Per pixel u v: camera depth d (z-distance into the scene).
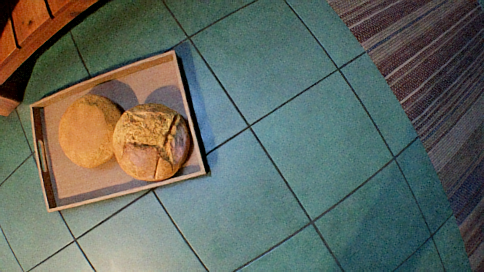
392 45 0.815
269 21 0.826
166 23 0.826
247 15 0.827
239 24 0.825
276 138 0.795
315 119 0.799
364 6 0.827
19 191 0.779
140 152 0.668
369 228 0.771
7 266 0.753
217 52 0.816
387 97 0.806
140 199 0.780
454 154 0.784
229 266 0.763
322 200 0.780
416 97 0.800
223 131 0.796
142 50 0.818
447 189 0.775
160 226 0.774
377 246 0.766
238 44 0.819
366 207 0.777
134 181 0.777
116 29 0.826
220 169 0.787
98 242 0.768
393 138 0.795
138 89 0.800
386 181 0.783
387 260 0.761
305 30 0.823
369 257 0.763
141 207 0.778
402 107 0.802
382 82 0.810
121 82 0.802
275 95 0.805
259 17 0.827
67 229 0.770
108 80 0.798
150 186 0.734
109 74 0.761
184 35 0.822
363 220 0.773
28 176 0.784
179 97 0.797
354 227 0.772
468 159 0.782
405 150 0.791
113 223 0.773
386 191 0.780
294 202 0.779
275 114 0.800
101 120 0.699
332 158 0.790
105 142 0.701
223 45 0.818
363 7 0.827
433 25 0.826
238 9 0.831
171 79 0.802
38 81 0.812
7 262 0.755
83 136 0.689
